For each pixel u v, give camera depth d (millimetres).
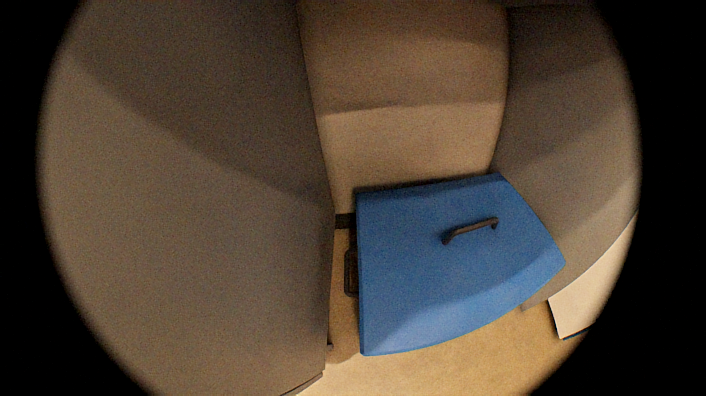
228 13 100
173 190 65
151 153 52
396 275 243
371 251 296
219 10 87
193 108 83
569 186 148
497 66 334
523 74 270
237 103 134
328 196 552
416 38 339
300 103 333
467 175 554
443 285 202
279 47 227
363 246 308
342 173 565
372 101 438
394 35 342
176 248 57
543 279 103
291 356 118
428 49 351
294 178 268
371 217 369
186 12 56
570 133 142
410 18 312
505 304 119
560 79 139
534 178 286
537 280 112
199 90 87
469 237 264
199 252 73
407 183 579
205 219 86
